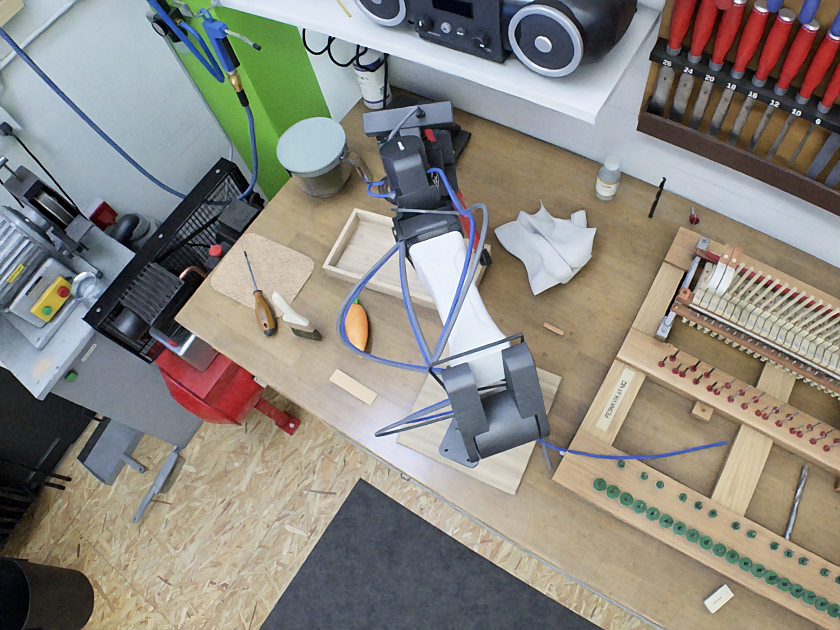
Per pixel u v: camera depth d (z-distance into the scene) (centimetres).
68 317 135.1
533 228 106.6
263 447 190.4
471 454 56.1
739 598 76.8
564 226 105.7
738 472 83.4
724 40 71.0
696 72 77.4
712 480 85.2
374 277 109.4
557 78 73.5
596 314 100.6
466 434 54.9
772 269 97.1
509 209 113.0
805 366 79.4
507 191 115.0
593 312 100.8
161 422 175.9
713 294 84.2
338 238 110.8
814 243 98.0
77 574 172.4
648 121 90.8
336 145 110.0
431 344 102.1
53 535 184.1
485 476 89.5
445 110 72.5
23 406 171.5
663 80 84.4
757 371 91.9
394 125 73.4
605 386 92.6
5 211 116.5
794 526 80.0
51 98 137.3
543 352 98.7
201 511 182.7
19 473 182.8
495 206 113.7
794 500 81.8
